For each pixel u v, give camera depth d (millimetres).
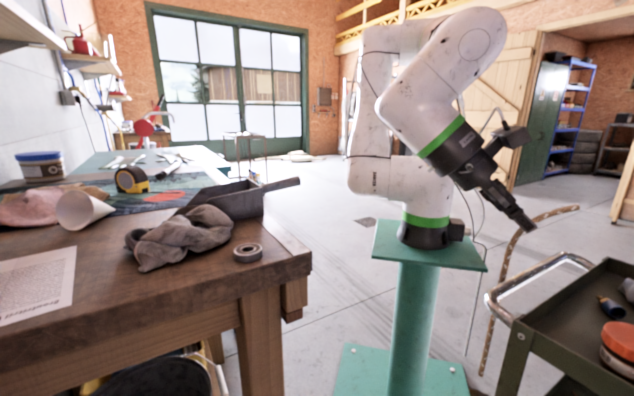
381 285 1879
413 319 895
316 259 2203
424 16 4611
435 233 799
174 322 384
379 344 1401
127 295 321
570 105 4734
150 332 371
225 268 378
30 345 275
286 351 1356
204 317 405
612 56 5149
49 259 396
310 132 7103
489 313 1625
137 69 5020
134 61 4970
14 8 507
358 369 1250
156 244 382
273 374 475
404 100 486
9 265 380
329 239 2550
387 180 791
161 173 847
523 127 431
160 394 766
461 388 1168
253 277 384
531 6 3497
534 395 1154
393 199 821
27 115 1039
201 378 730
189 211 501
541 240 2567
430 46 459
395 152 5829
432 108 479
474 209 3379
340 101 7209
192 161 1301
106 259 398
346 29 6888
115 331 311
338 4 6621
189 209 498
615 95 5189
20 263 385
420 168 770
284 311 443
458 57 434
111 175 909
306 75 6664
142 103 5183
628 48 4967
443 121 478
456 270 2066
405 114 492
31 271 366
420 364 949
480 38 416
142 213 577
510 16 3706
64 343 289
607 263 626
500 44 423
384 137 819
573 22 3177
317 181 4672
